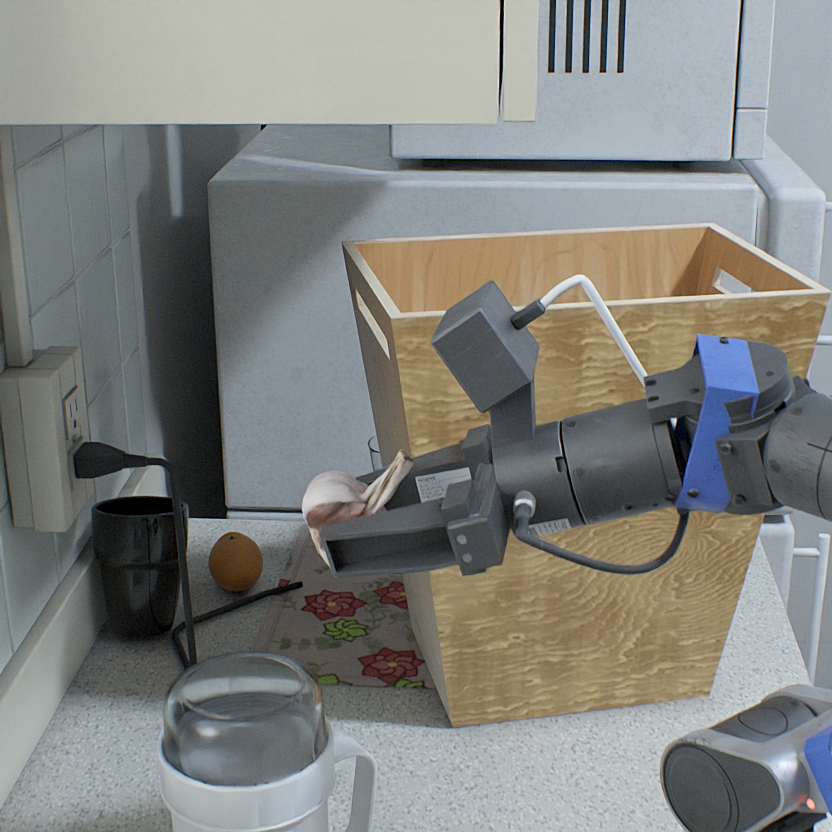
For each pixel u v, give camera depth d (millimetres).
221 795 783
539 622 1028
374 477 800
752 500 706
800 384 710
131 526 1136
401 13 728
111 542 1142
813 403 674
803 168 2109
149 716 1073
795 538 2323
